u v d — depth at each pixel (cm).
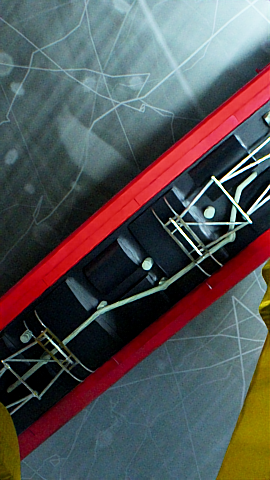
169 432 15.2
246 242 11.5
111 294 11.8
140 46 12.8
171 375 14.8
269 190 11.0
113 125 13.2
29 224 13.8
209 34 12.7
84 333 11.7
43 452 15.4
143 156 13.4
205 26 12.6
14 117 13.2
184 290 11.6
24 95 13.1
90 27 12.6
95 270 11.5
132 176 13.5
